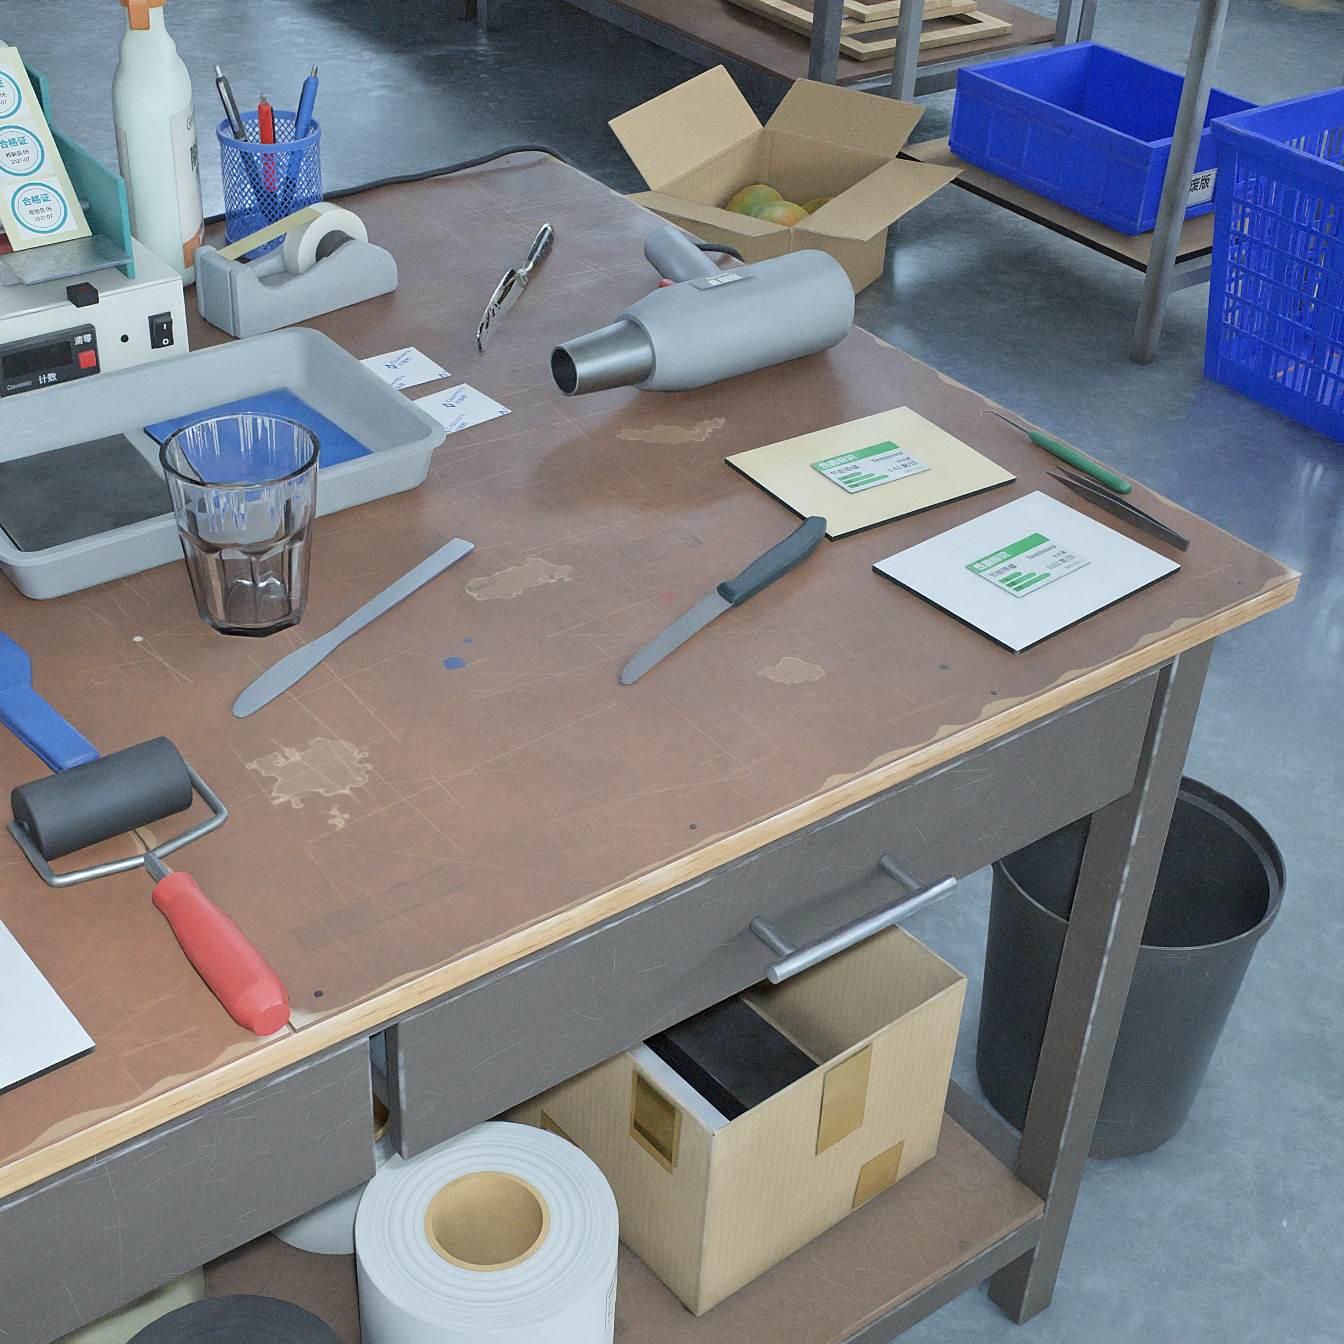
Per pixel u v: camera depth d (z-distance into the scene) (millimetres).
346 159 3835
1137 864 1397
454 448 1355
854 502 1312
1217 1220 1789
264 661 1137
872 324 3329
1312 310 3342
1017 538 1284
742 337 1415
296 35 4445
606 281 1596
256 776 1049
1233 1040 1978
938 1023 1513
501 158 1810
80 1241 930
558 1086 1531
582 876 996
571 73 4320
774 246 3131
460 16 4606
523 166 1796
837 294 1461
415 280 1580
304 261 1506
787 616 1202
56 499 1258
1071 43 3706
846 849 1167
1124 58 3550
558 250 1643
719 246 1643
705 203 3381
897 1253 1543
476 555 1243
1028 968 1747
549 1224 1351
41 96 1393
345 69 4270
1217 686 2492
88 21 4455
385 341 1487
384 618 1179
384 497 1296
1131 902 1420
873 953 1591
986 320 3364
